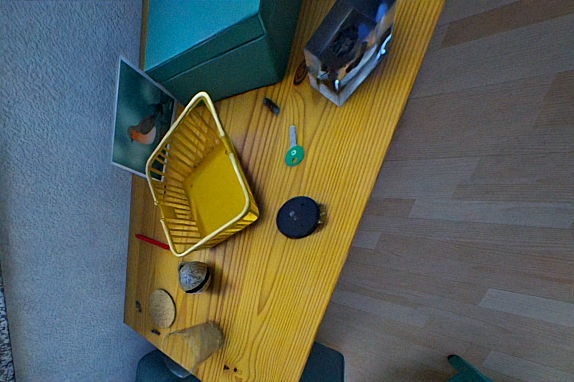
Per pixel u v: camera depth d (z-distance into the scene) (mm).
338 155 222
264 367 312
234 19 188
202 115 324
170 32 235
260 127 270
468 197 611
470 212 613
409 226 697
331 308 875
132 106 317
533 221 549
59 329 442
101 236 452
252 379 328
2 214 318
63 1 300
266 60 220
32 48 290
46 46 300
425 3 172
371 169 207
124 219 483
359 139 210
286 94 246
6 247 334
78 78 339
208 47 218
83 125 364
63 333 452
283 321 284
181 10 222
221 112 303
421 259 689
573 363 539
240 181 212
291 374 286
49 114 325
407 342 737
